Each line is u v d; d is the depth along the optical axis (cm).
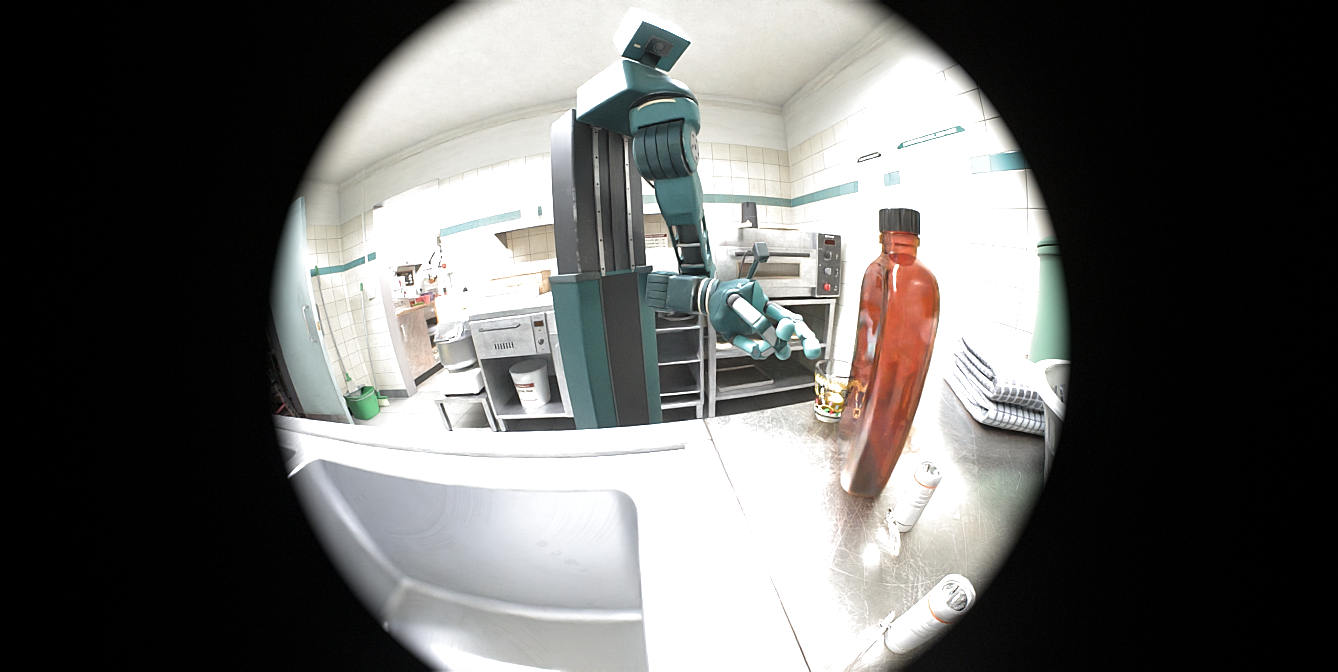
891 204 107.9
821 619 9.0
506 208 183.5
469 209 178.0
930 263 92.0
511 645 21.6
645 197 195.7
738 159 192.7
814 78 128.1
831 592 10.4
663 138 38.5
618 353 63.0
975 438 17.9
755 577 12.5
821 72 119.0
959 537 9.9
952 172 66.0
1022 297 48.2
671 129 37.9
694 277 42.0
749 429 27.7
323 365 106.7
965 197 64.1
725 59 123.3
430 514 21.3
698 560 14.9
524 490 21.2
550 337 151.2
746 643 8.7
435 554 23.5
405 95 85.9
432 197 309.0
